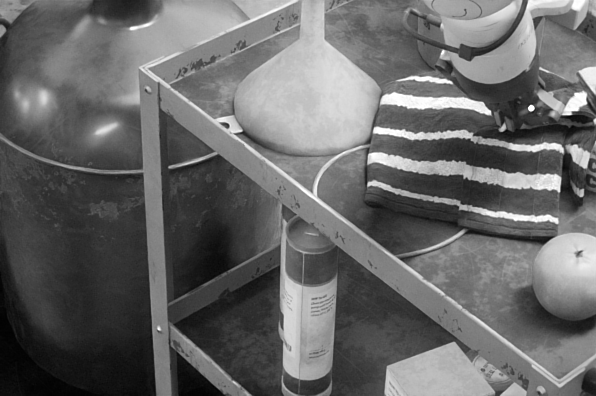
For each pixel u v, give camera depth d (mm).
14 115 1874
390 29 1655
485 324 1272
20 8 3189
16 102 1874
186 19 1922
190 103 1494
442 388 1520
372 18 1671
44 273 1984
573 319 1301
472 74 1272
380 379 1725
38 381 2255
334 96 1482
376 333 1781
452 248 1387
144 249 1918
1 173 1934
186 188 1875
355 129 1488
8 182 1928
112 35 1880
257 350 1755
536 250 1388
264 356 1748
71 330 2030
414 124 1483
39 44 1897
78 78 1849
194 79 1576
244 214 1971
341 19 1667
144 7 1885
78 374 2083
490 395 1517
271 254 1848
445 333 1783
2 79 1903
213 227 1939
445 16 1139
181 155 1849
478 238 1399
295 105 1478
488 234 1403
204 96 1554
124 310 1984
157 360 1803
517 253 1384
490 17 1185
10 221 1977
